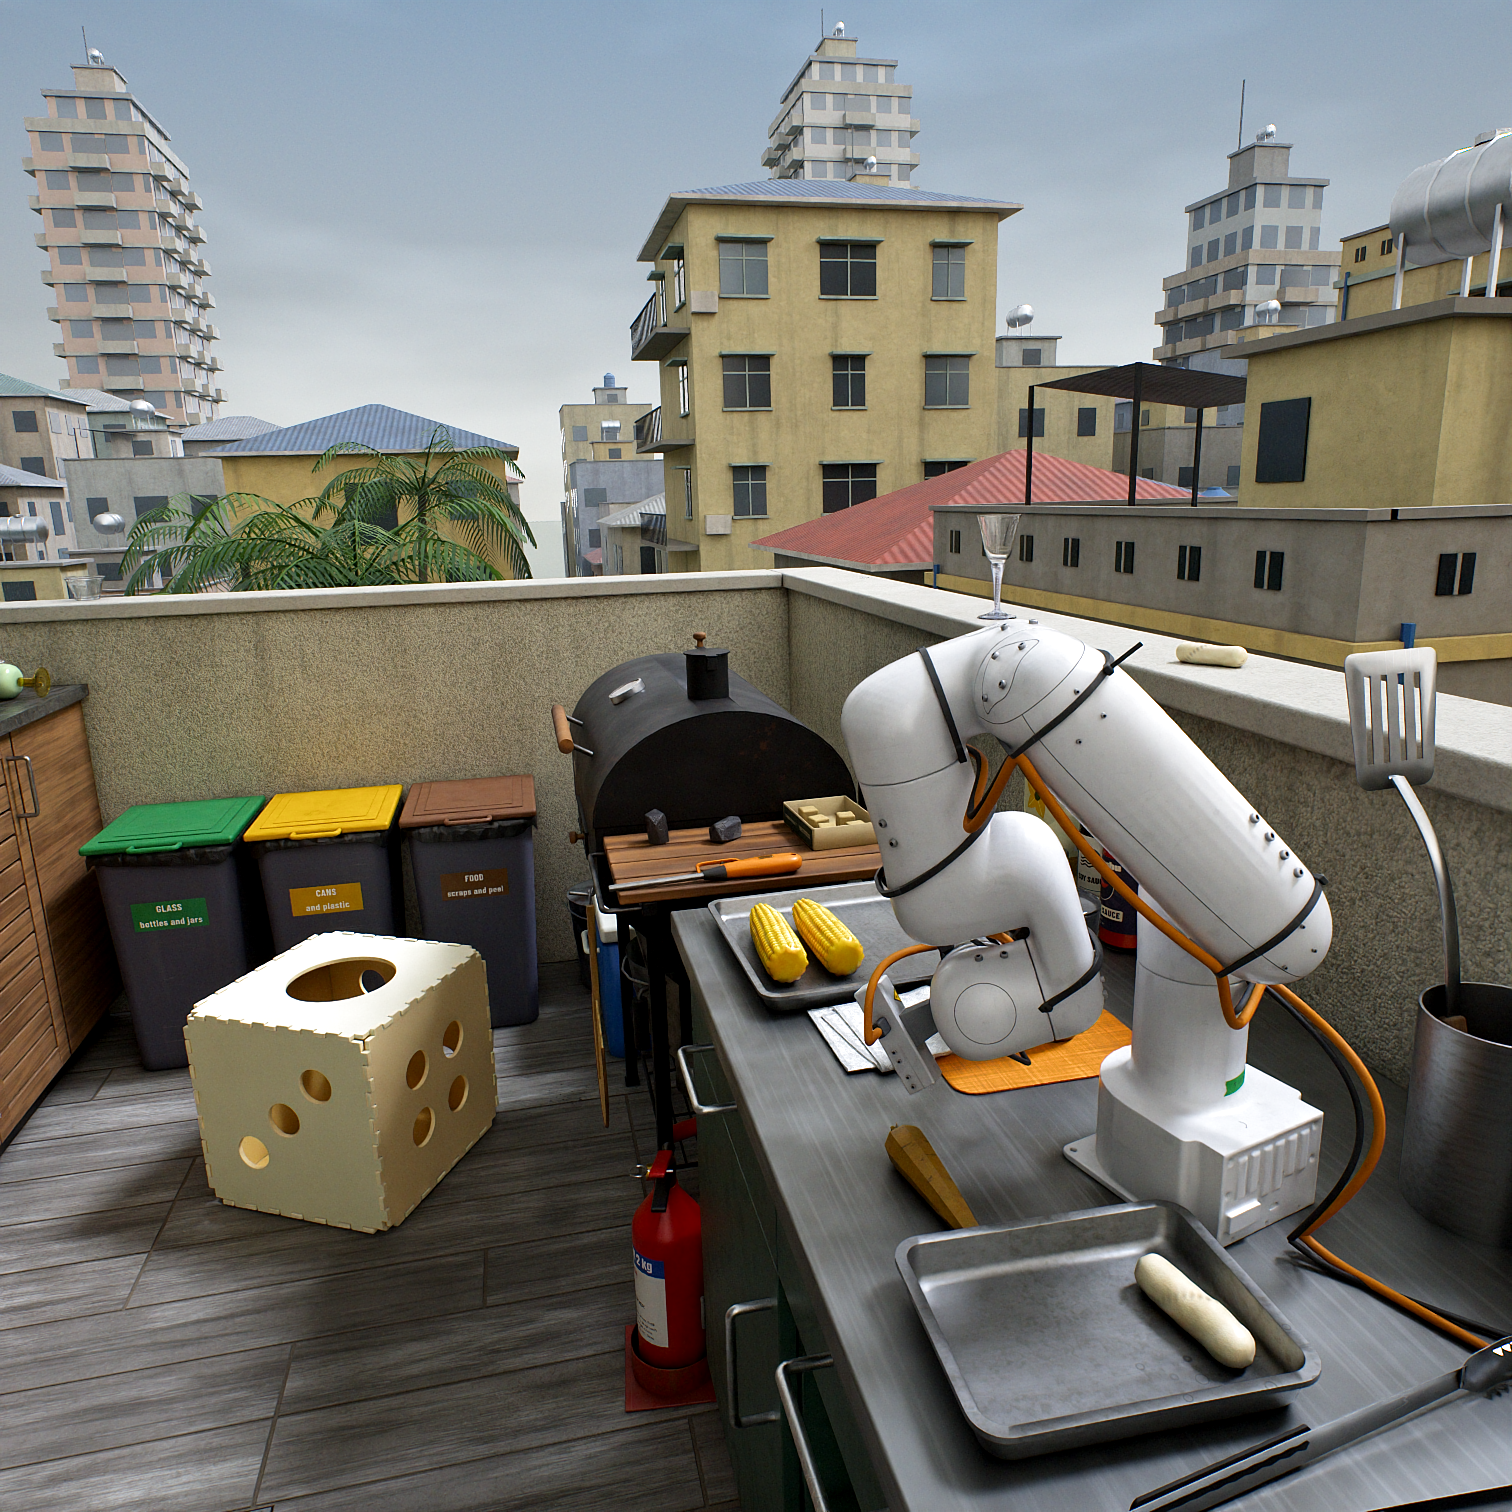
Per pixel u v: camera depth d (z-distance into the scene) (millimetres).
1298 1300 694
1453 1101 737
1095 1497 563
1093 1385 629
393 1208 1987
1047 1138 874
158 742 2768
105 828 2555
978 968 763
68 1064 2613
